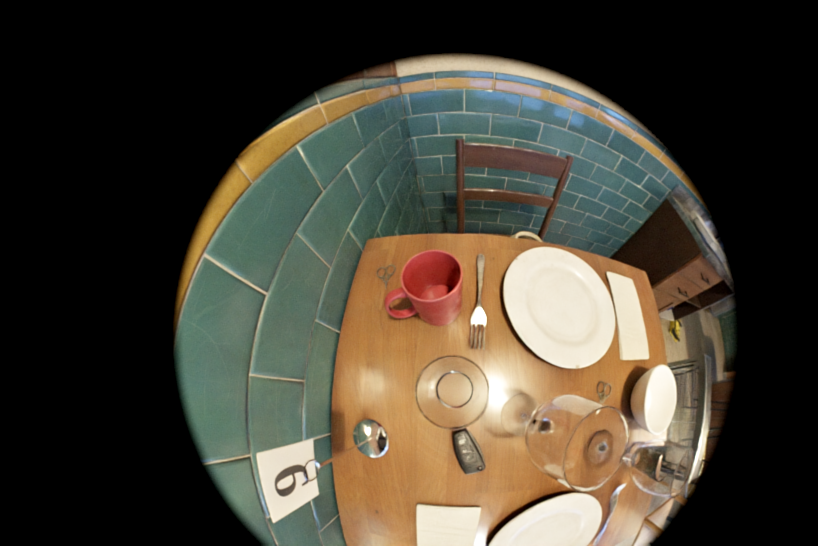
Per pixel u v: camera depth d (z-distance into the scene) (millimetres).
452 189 716
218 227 53
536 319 292
